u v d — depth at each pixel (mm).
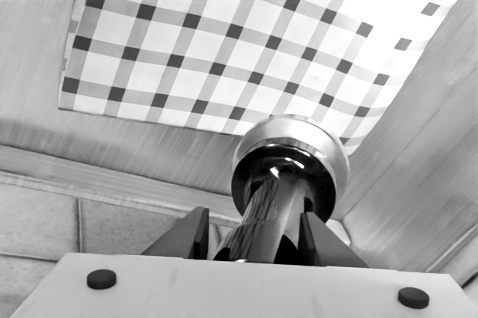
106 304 99
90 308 98
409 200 447
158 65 343
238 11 333
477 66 420
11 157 354
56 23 315
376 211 477
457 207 406
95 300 101
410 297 103
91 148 383
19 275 606
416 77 414
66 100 345
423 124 452
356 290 109
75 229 699
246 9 333
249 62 360
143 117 370
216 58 352
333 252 154
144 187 400
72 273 111
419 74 413
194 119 382
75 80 335
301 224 184
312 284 111
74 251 671
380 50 368
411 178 451
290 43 358
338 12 351
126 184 393
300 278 113
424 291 106
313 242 164
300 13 345
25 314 95
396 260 444
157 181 414
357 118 400
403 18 353
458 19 386
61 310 97
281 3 336
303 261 172
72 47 320
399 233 448
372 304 103
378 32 361
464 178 406
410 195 448
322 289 109
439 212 419
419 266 423
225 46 347
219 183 439
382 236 464
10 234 642
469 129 413
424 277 116
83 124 367
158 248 152
